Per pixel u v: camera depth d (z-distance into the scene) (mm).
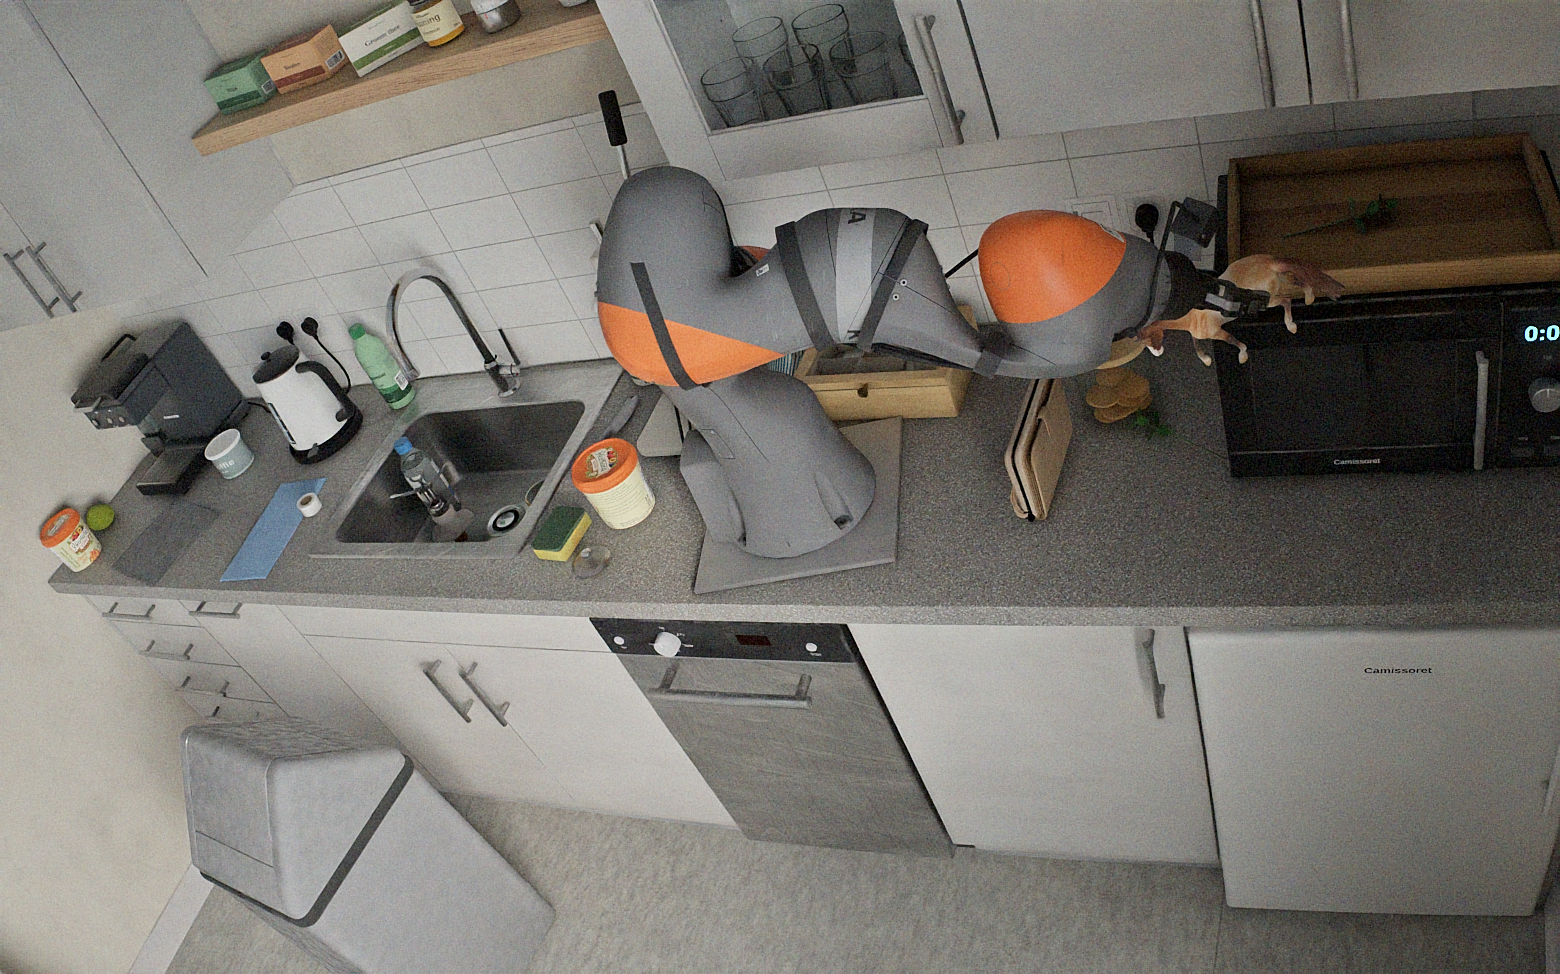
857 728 1985
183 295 2668
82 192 2004
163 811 2869
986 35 1340
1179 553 1558
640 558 1923
